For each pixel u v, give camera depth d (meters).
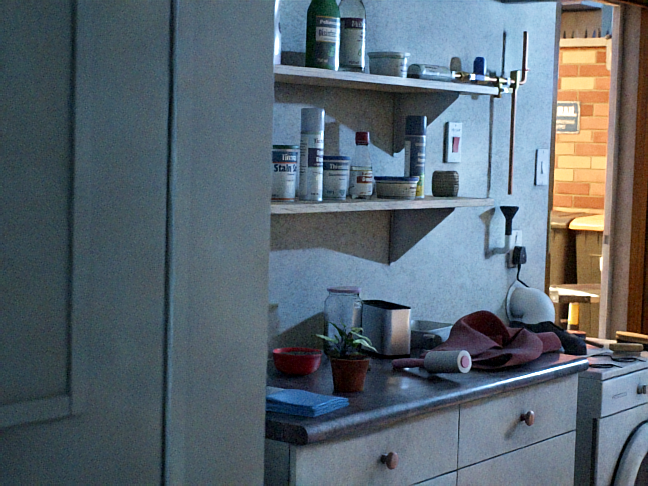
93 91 1.343
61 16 1.304
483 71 3.898
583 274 7.719
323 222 3.427
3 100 1.257
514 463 3.238
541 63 4.311
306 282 3.387
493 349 3.461
